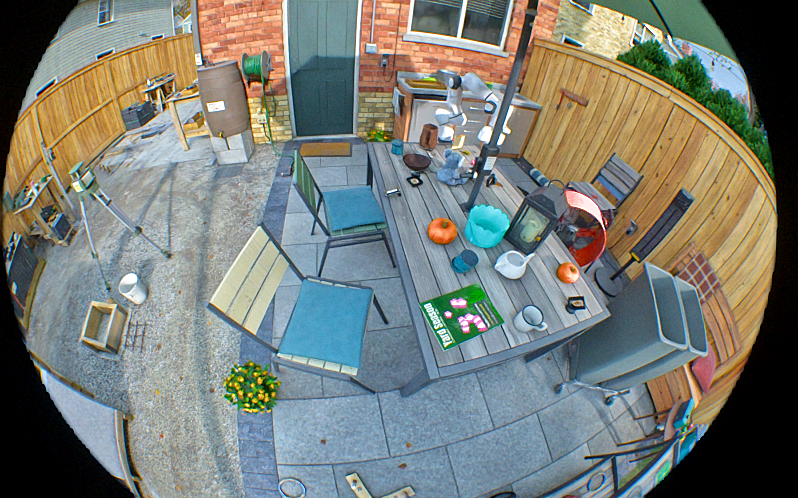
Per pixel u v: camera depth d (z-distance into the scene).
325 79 2.852
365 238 2.073
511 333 0.803
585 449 0.833
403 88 2.776
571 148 2.549
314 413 1.078
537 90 2.911
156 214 2.023
